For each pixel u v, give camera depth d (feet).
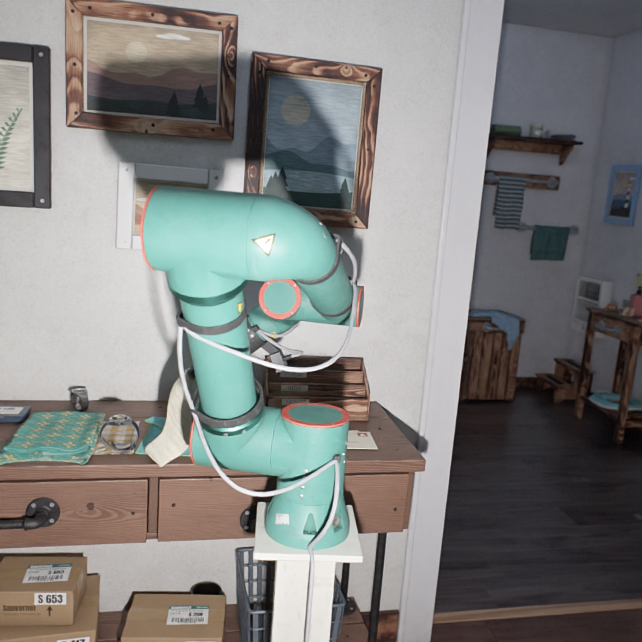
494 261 16.009
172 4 5.301
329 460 3.638
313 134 5.699
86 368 5.716
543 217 16.050
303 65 5.537
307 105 5.641
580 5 13.159
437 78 5.855
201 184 5.588
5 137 5.213
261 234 2.751
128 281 5.647
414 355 6.325
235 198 2.832
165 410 5.655
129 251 5.601
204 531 4.757
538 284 16.370
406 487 5.025
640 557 9.099
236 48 5.404
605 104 15.776
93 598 5.509
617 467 12.165
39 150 5.249
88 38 5.198
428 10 5.725
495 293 16.178
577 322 16.141
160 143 5.486
